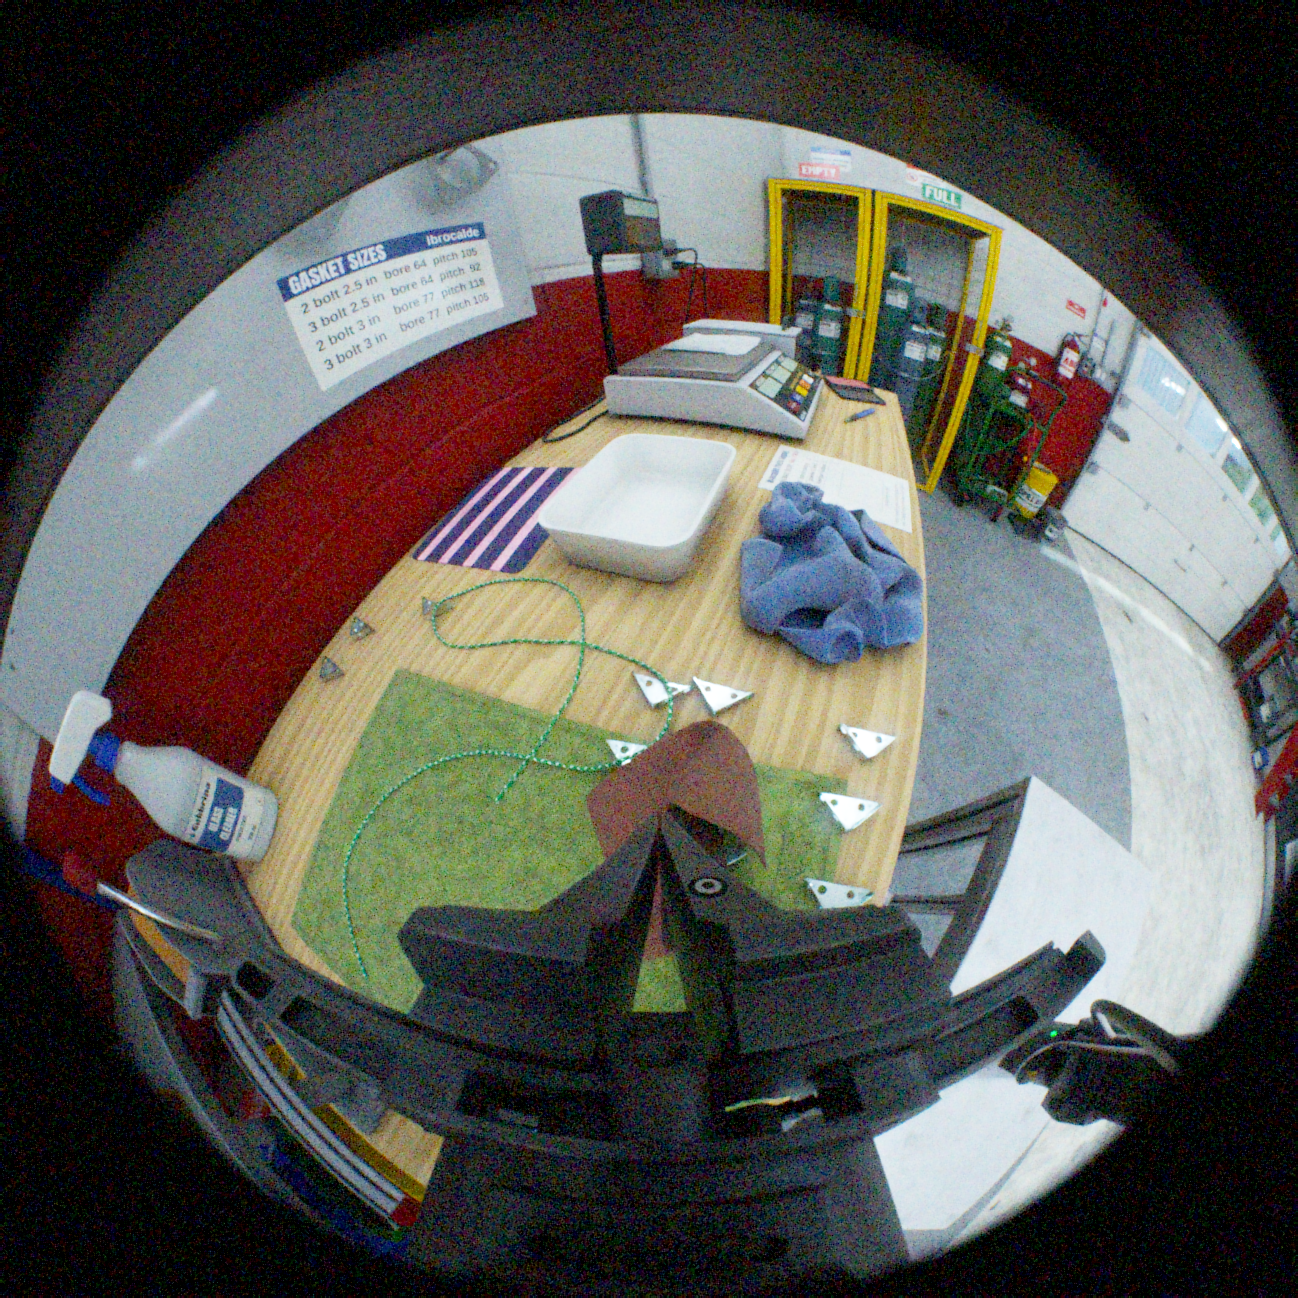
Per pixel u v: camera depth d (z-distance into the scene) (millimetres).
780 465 465
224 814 175
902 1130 79
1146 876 120
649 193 423
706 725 237
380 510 384
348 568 369
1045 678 1125
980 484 1712
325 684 329
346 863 215
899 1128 82
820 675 287
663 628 326
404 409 349
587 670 310
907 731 251
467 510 472
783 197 1051
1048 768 921
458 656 331
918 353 1293
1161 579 1206
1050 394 1174
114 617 91
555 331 500
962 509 1788
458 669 322
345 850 224
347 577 371
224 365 117
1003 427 1456
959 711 1124
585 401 661
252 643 267
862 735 254
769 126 520
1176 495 744
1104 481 1236
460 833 235
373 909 198
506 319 388
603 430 574
